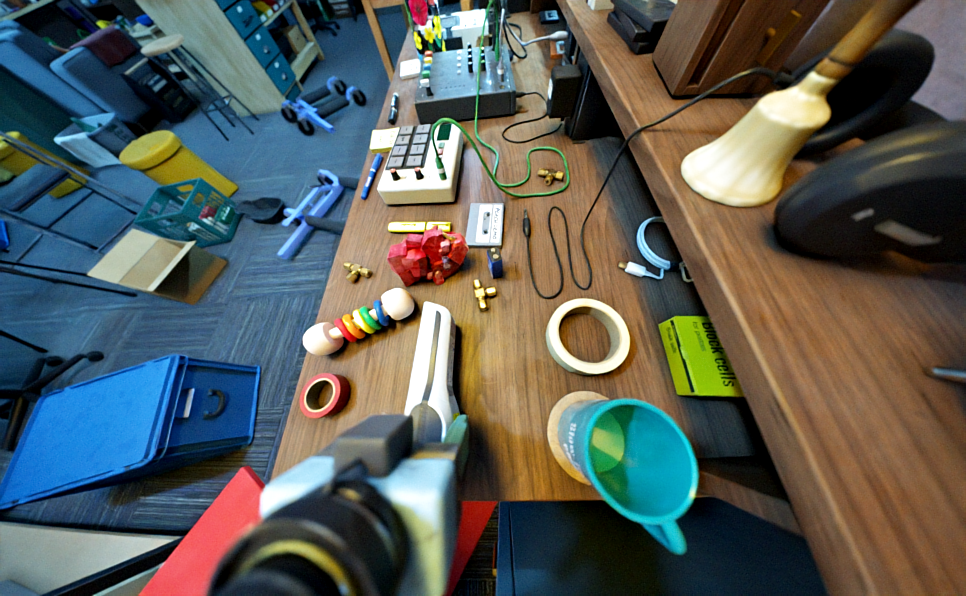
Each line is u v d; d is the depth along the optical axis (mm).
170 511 865
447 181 374
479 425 259
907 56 132
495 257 294
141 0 1489
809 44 248
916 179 101
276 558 71
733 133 167
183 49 1611
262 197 1513
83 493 911
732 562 217
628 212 370
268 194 1640
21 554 676
